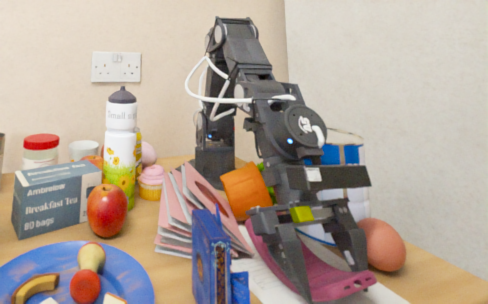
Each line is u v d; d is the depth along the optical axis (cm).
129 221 52.9
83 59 86.0
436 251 63.6
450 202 62.2
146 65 92.2
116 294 36.1
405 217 69.1
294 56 101.5
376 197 75.0
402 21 73.0
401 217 69.8
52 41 83.9
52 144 63.5
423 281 40.2
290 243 36.8
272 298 36.7
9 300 34.7
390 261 40.1
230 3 106.6
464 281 40.3
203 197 47.4
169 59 95.1
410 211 68.4
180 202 47.9
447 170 63.1
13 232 48.9
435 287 39.1
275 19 112.4
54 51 83.7
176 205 48.1
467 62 61.7
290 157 42.3
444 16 65.7
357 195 47.9
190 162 80.3
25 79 80.1
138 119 88.7
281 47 111.3
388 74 74.9
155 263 42.4
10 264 39.1
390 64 74.7
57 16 85.5
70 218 51.1
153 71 92.7
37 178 51.0
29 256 40.8
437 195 64.2
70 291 34.4
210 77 70.4
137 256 43.8
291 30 103.6
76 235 48.5
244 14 107.9
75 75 84.6
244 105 48.6
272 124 45.1
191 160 81.8
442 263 43.8
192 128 94.1
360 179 40.1
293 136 39.8
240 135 99.6
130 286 36.5
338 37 87.8
